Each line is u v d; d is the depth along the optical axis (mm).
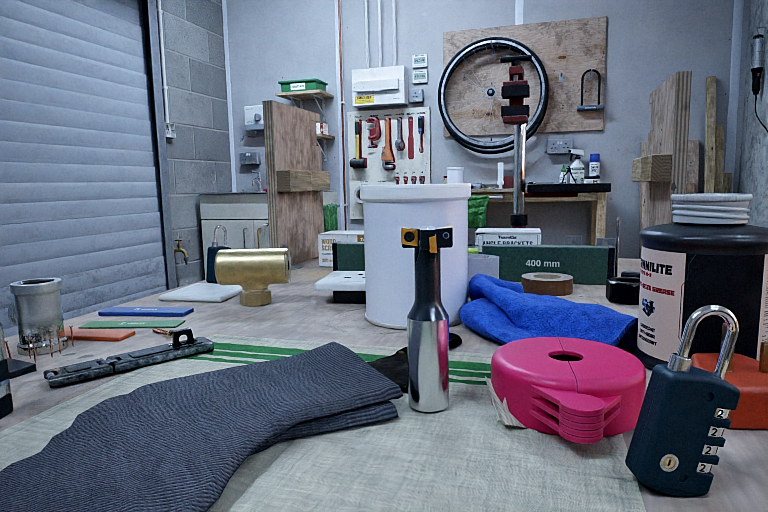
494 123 3374
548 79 3246
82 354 445
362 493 234
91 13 2686
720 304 343
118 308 593
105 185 2769
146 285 3048
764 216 2739
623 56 3124
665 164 701
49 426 305
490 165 3432
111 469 227
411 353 314
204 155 3662
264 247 3447
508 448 270
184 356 424
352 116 3631
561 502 224
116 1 2856
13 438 291
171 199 3348
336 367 345
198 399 300
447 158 3506
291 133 914
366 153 3639
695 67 3026
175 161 3375
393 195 484
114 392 355
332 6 3585
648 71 3098
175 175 3379
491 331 449
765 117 2685
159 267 3149
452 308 508
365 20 3495
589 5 3138
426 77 3456
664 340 368
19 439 290
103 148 2764
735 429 288
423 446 274
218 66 3797
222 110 3854
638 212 3219
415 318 309
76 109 2608
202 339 448
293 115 920
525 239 802
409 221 486
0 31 2235
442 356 311
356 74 3503
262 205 3407
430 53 3442
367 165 3649
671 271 359
